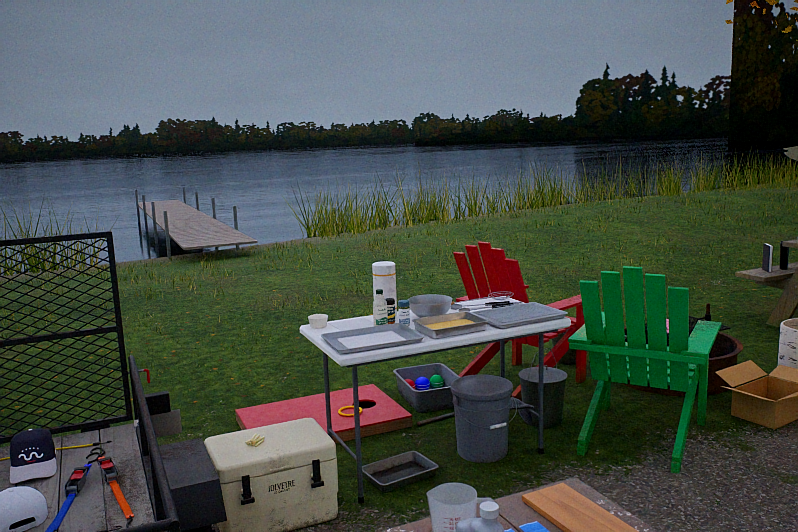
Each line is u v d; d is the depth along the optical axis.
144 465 2.751
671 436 3.826
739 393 4.013
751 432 3.835
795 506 3.077
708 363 3.934
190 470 2.601
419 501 3.248
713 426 3.922
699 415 3.944
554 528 1.510
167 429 3.194
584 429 3.696
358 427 3.183
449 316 3.472
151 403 3.126
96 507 2.441
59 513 2.400
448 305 3.528
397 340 3.207
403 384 4.467
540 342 3.570
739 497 3.172
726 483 3.301
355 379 3.141
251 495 2.922
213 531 2.645
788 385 4.128
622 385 4.613
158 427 3.176
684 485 3.294
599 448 3.717
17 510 2.282
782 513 3.026
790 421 3.942
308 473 3.013
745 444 3.695
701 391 3.916
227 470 2.864
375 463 3.538
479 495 3.282
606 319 3.574
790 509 3.055
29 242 2.904
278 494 2.971
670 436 3.827
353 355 3.036
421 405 4.265
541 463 3.575
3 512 2.270
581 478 3.405
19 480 2.617
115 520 2.352
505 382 3.689
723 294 6.910
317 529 3.045
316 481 3.008
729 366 4.430
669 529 2.942
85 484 2.611
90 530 2.295
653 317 3.442
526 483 3.377
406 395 4.451
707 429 3.896
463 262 4.482
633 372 3.669
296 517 3.029
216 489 2.506
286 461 2.964
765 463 3.479
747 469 3.426
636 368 3.647
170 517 1.760
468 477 3.458
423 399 4.254
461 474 3.491
